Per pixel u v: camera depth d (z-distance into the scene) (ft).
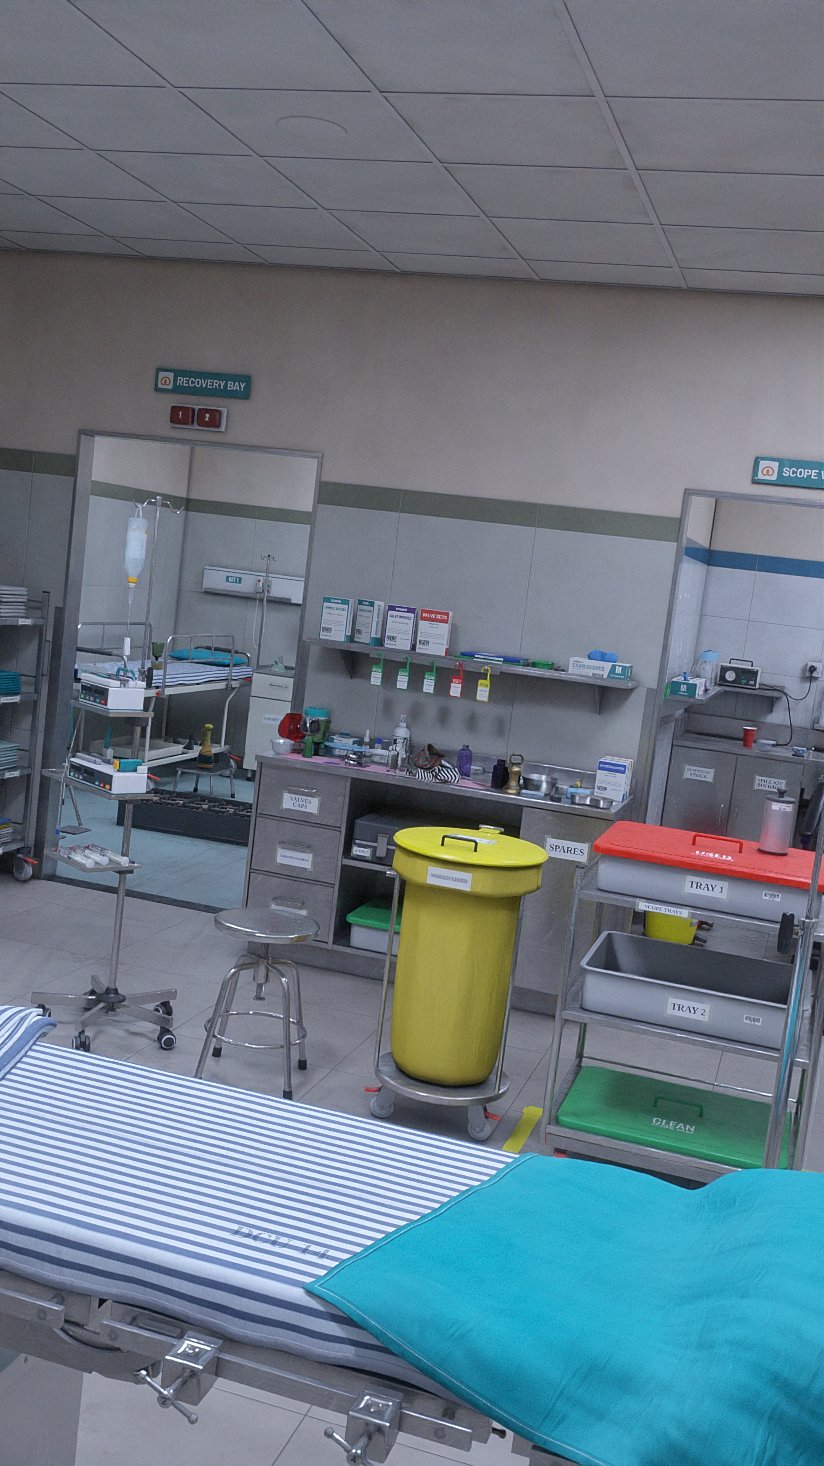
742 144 12.420
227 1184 6.097
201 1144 6.470
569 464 19.008
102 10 11.071
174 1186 6.021
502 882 13.238
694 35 10.169
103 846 24.732
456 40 10.800
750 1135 12.903
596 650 18.662
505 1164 6.643
